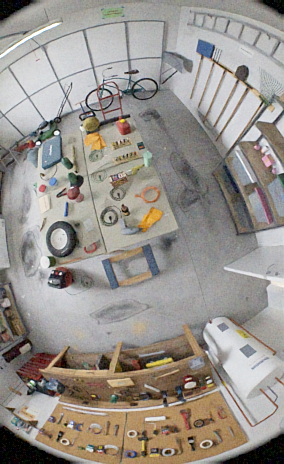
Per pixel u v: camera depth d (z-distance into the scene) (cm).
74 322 188.9
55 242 133.7
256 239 214.2
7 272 198.8
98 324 189.9
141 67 196.6
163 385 94.8
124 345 183.5
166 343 164.2
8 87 98.9
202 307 195.9
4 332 127.4
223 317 182.9
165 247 212.2
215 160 238.8
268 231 180.6
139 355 158.3
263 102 90.5
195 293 200.2
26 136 252.4
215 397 65.3
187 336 156.6
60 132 245.7
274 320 144.1
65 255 129.5
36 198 225.0
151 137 245.6
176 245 212.7
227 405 46.0
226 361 97.4
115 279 191.0
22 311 185.9
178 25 80.9
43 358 139.0
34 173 234.6
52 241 132.4
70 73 156.9
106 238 140.2
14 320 161.6
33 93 154.2
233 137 186.1
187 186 228.6
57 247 132.0
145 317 193.6
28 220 217.7
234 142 184.4
